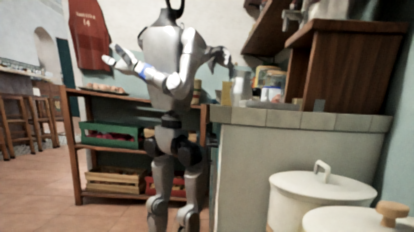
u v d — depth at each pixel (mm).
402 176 767
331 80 813
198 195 1324
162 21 1124
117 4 2289
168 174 1440
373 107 849
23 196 2427
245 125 791
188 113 2562
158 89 1197
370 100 842
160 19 1132
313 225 455
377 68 817
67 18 2284
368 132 833
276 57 2290
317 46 783
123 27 2333
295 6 854
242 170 830
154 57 1160
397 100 812
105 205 2375
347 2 776
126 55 1113
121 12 2305
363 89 830
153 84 1112
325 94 823
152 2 2301
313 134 816
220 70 2478
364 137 834
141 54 2394
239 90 1095
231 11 2361
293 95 1034
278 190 653
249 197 860
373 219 477
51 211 2181
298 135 813
